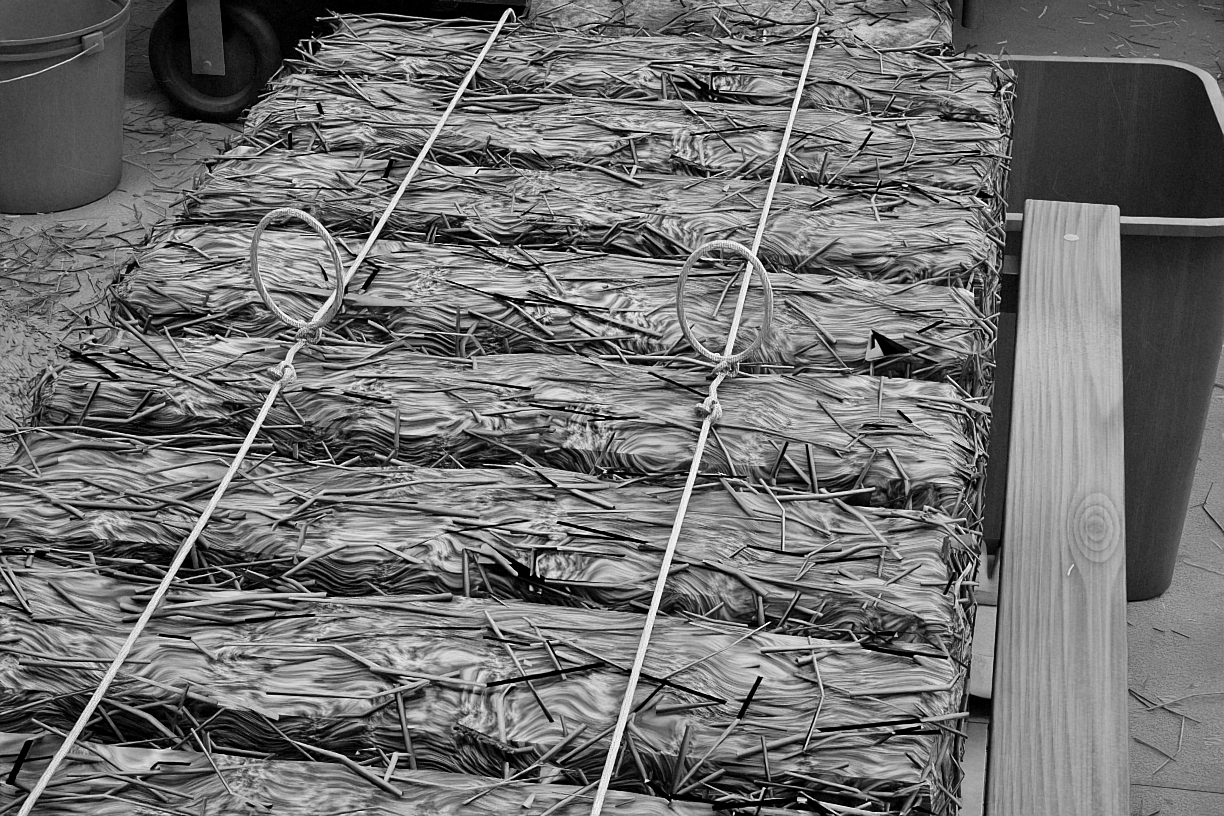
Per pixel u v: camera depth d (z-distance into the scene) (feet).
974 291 4.361
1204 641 8.433
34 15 11.810
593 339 4.107
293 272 4.275
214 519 3.591
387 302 4.170
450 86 5.063
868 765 3.097
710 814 2.993
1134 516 8.448
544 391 3.920
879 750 3.113
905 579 3.468
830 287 4.237
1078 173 9.230
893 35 6.698
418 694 3.215
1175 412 8.230
